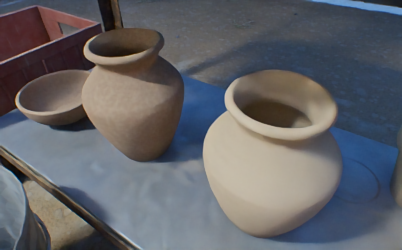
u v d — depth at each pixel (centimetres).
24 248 27.4
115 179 42.5
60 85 57.3
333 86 87.5
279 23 129.0
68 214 54.8
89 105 36.1
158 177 42.6
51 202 57.0
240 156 25.8
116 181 42.2
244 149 25.8
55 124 49.1
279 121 36.1
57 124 49.2
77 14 144.8
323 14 136.7
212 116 53.7
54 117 46.7
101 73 35.6
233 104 25.0
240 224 30.6
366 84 88.0
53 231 52.1
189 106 56.4
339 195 39.4
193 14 140.9
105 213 38.0
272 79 29.5
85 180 42.5
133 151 40.8
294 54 104.8
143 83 35.3
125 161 45.3
